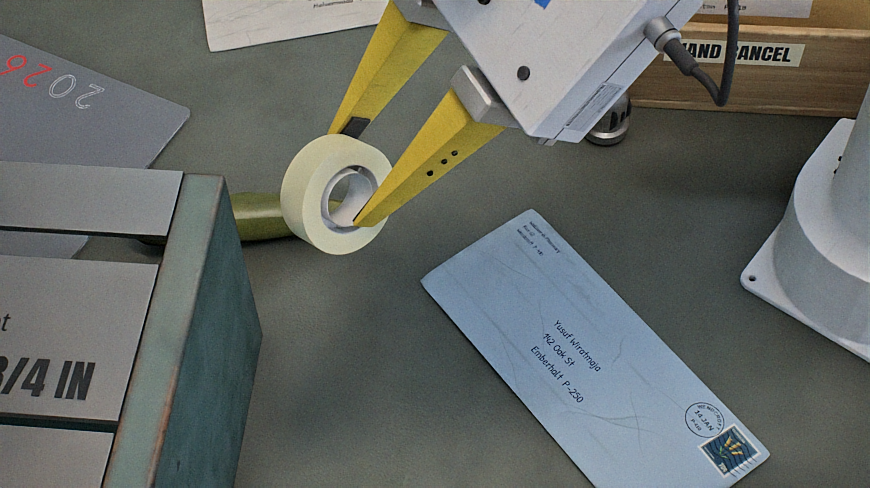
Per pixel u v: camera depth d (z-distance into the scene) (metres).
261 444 0.799
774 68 0.920
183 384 0.642
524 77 0.506
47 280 0.670
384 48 0.577
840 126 0.853
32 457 0.604
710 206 0.906
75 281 0.669
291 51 1.022
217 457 0.729
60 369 0.635
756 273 0.862
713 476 0.769
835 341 0.829
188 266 0.672
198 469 0.684
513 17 0.515
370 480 0.781
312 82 0.999
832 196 0.801
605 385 0.811
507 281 0.865
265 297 0.870
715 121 0.958
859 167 0.753
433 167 0.562
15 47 1.031
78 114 0.981
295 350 0.842
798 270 0.820
